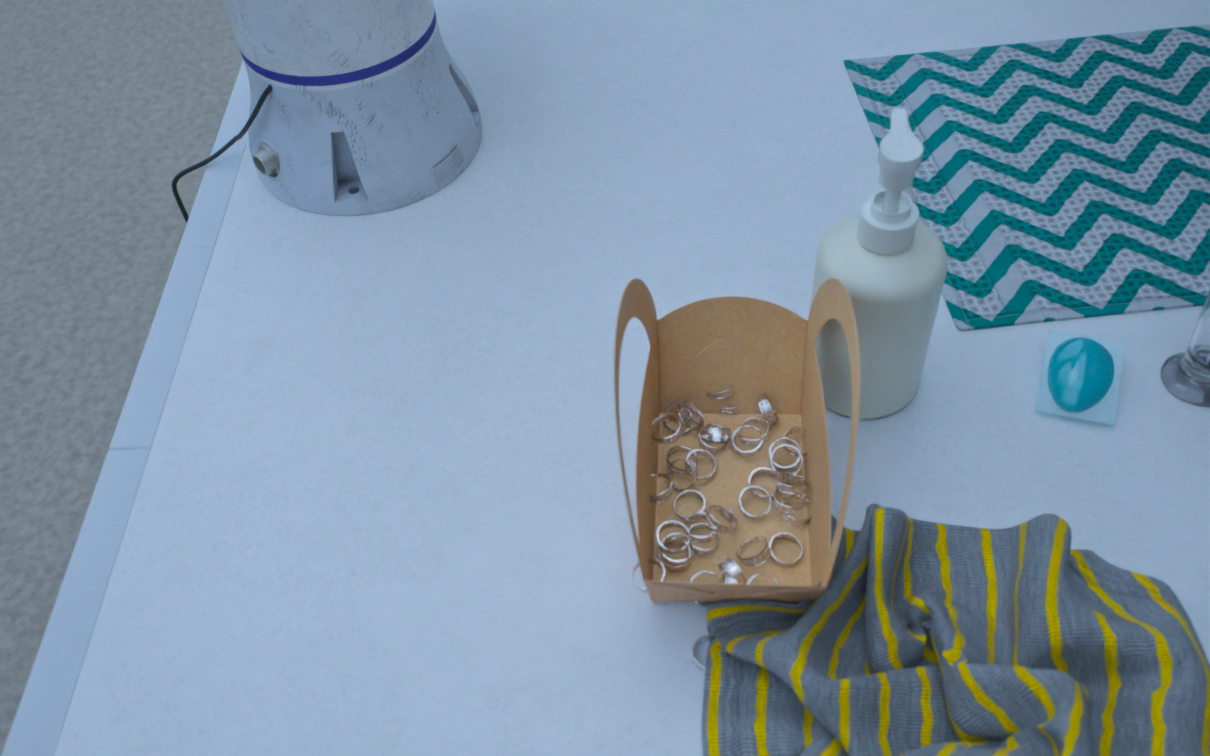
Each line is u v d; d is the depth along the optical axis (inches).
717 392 28.44
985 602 24.73
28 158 87.11
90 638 25.82
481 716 23.81
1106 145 35.14
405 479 28.15
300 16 30.83
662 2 42.68
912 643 23.20
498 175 36.21
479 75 40.12
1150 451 27.36
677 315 27.38
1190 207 32.99
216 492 28.25
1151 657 22.29
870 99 37.53
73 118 90.42
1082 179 34.12
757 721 22.93
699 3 42.46
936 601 23.63
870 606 23.53
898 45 39.75
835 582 23.59
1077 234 32.51
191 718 24.20
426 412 29.60
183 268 34.23
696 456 27.71
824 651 23.16
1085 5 40.72
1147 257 31.70
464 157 36.22
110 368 71.33
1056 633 22.70
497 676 24.40
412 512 27.46
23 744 24.17
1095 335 29.99
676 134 37.09
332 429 29.41
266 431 29.50
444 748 23.39
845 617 24.07
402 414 29.60
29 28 100.34
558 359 30.60
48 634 25.94
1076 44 38.93
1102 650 22.48
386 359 30.99
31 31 99.97
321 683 24.56
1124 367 29.19
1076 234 32.51
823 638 23.19
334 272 33.53
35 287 76.96
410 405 29.80
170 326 32.56
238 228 35.17
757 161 35.87
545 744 23.31
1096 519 26.16
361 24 31.46
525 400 29.67
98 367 71.45
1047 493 26.72
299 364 31.06
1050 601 23.08
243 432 29.53
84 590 26.69
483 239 34.14
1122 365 29.24
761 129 36.98
